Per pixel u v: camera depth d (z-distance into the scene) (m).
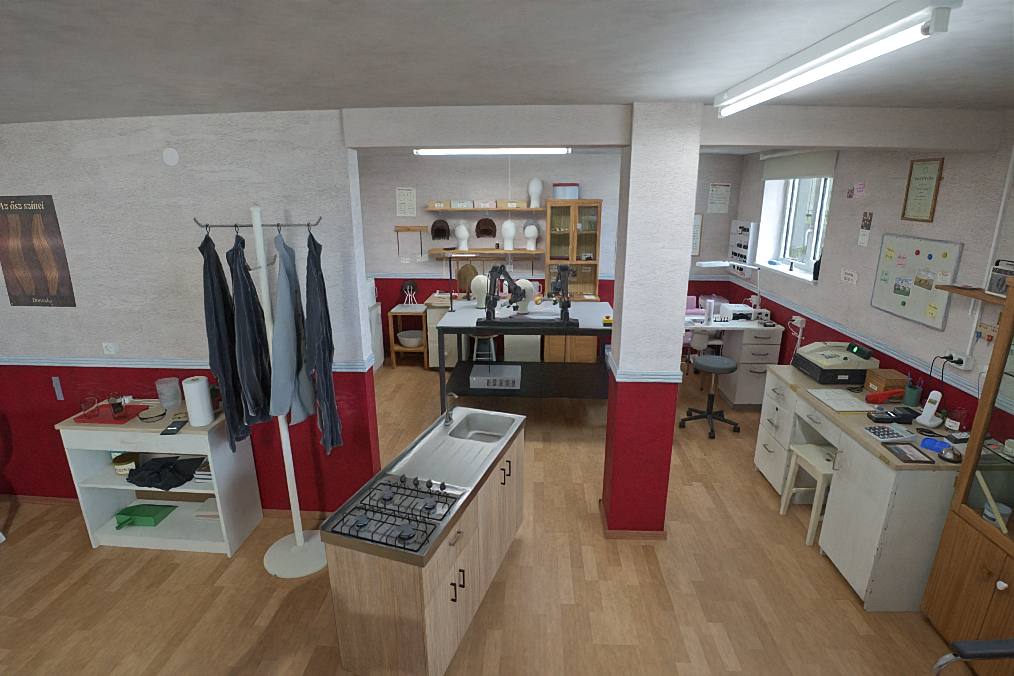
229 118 2.432
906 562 2.215
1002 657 1.342
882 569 2.231
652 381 2.580
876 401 2.695
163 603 2.364
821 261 3.751
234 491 2.721
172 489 2.594
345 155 2.451
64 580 2.488
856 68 1.562
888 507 2.147
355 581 1.798
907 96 1.979
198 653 2.102
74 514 3.023
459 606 2.038
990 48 1.288
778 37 1.270
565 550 2.752
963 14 1.053
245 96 2.027
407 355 5.993
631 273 2.449
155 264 2.656
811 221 4.268
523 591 2.465
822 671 2.008
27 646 2.099
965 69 1.519
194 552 2.718
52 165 2.541
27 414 2.959
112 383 2.865
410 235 5.621
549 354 5.468
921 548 2.192
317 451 2.905
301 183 2.499
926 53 1.365
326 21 1.158
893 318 2.964
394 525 1.817
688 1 1.040
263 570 2.594
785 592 2.430
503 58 1.507
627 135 2.328
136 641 2.150
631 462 2.723
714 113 2.280
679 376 2.566
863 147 2.307
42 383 2.894
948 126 2.230
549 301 4.973
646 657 2.097
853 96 2.015
